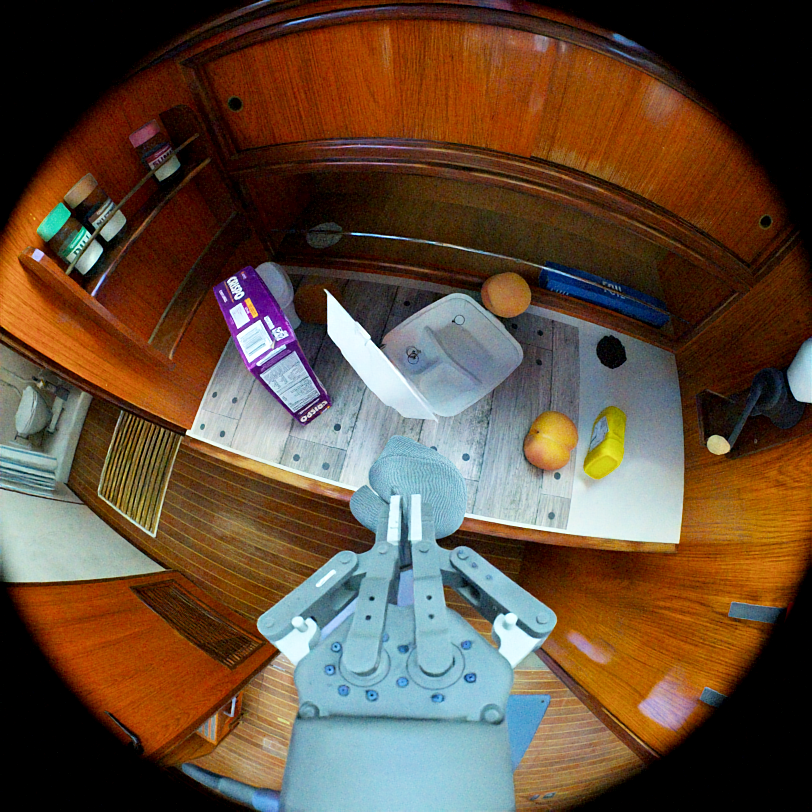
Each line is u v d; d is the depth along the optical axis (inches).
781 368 8.66
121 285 11.03
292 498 52.25
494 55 6.92
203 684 21.77
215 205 15.01
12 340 6.51
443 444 18.93
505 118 10.04
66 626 14.14
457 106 10.07
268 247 21.72
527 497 17.62
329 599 5.18
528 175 11.97
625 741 9.02
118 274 10.58
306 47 7.29
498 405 19.65
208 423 19.88
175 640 26.78
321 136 12.87
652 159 8.80
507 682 2.92
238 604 45.34
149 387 15.01
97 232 7.15
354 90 9.90
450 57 7.52
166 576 41.55
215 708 18.83
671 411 18.98
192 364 18.65
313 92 10.01
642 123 7.31
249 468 17.27
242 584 46.75
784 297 7.86
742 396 11.90
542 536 15.37
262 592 46.35
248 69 8.12
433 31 6.30
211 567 47.65
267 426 19.67
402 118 11.31
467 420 19.39
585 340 21.18
